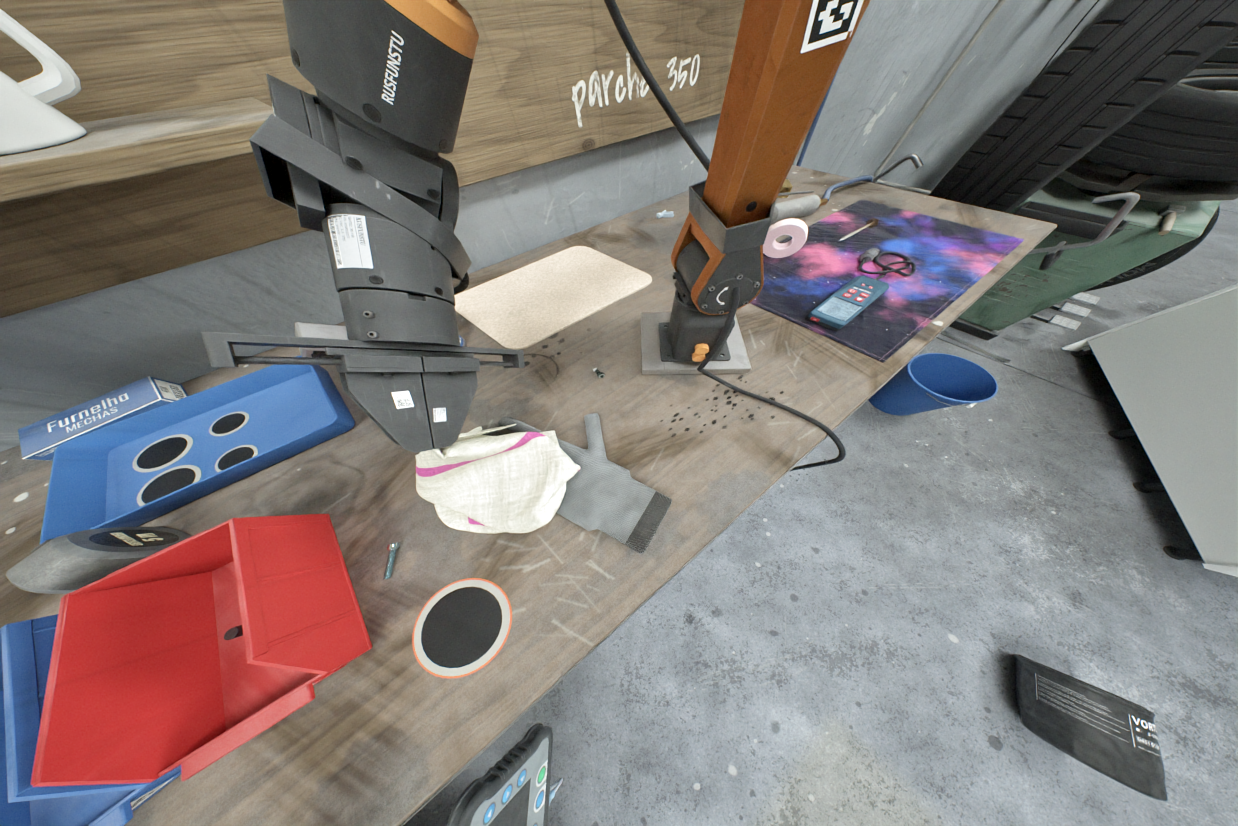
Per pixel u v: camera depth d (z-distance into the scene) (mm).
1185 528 948
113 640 193
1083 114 481
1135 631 811
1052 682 680
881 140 1077
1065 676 673
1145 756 580
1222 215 1994
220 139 204
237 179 285
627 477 278
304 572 228
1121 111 461
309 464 316
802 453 303
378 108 119
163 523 285
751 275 232
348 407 357
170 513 291
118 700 179
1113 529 953
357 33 101
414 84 116
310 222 147
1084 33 448
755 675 787
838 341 388
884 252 491
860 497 1037
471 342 413
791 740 720
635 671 800
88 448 315
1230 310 975
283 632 191
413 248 155
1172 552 905
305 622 204
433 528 274
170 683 198
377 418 164
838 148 940
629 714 754
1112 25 430
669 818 660
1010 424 1175
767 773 692
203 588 245
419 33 104
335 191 142
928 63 871
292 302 401
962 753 699
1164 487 968
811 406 335
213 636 229
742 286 242
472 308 449
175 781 191
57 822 181
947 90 1081
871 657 800
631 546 246
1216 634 802
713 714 749
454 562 258
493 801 440
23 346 297
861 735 720
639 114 466
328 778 190
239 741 178
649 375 369
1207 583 866
